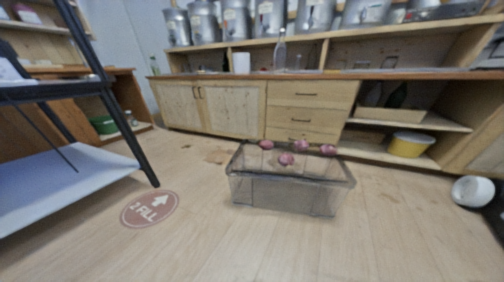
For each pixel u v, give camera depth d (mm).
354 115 1111
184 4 1630
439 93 1210
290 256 637
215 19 1425
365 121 1053
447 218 778
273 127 1326
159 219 810
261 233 729
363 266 599
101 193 996
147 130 2022
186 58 1937
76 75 1314
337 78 945
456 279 556
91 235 739
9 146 1104
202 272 593
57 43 1531
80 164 959
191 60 1934
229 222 785
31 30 1384
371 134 1310
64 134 1195
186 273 591
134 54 2133
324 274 579
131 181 1099
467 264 597
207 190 999
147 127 2012
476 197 757
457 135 954
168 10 1440
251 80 1178
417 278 561
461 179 882
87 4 1647
